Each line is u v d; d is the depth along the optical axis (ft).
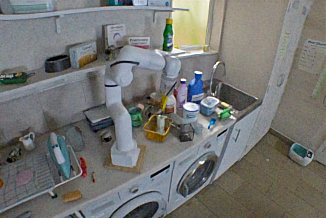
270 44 4.485
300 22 5.098
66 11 2.039
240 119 4.512
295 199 5.102
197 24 5.496
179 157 3.249
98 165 2.843
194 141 3.516
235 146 5.418
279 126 8.068
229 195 5.514
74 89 3.459
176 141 3.495
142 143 3.395
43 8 1.969
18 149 2.648
